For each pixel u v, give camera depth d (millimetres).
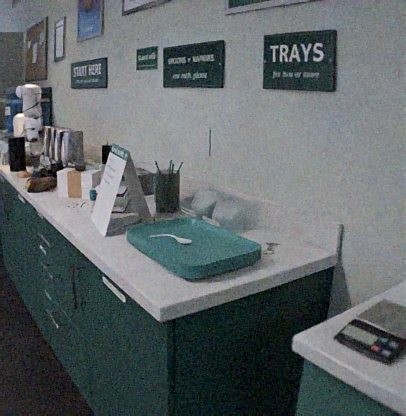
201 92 1752
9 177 2277
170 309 946
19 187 2060
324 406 796
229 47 1571
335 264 1256
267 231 1446
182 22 1805
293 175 1387
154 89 2066
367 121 1127
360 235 1189
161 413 1061
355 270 1215
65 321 1728
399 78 1022
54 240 1693
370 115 1116
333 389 774
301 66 1281
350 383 701
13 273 2727
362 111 1136
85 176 1806
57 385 1941
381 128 1092
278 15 1344
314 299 1253
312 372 820
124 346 1205
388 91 1057
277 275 1118
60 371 2054
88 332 1478
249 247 1203
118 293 1185
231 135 1626
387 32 1027
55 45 3296
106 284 1254
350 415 739
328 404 787
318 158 1291
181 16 1806
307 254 1242
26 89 2635
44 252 1866
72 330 1657
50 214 1603
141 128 2219
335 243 1244
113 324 1254
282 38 1328
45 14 3538
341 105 1193
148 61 2073
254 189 1553
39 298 2110
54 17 3317
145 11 2060
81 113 2942
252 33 1459
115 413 1376
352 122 1169
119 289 1176
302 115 1323
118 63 2371
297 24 1284
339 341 778
